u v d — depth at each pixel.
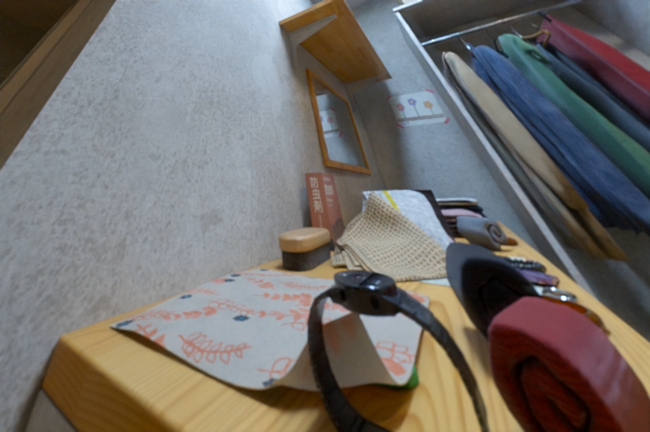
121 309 0.229
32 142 0.230
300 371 0.131
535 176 0.730
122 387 0.140
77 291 0.212
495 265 0.167
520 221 0.933
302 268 0.346
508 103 1.001
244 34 0.695
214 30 0.576
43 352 0.184
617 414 0.085
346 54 1.191
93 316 0.213
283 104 0.701
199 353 0.161
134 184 0.286
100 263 0.232
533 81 0.971
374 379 0.125
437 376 0.144
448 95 1.028
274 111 0.639
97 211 0.247
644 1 0.880
